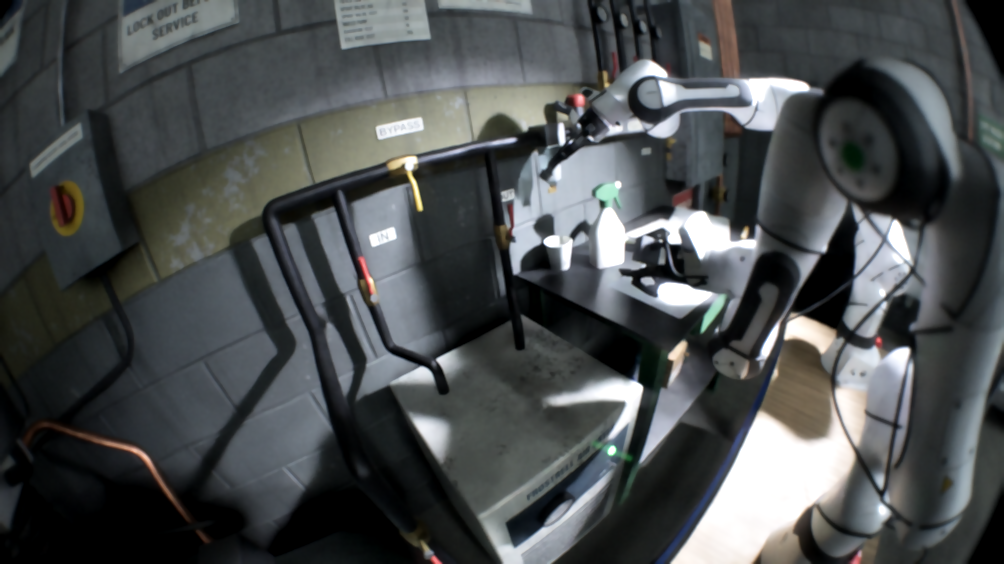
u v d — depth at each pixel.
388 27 0.555
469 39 0.668
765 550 0.289
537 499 0.519
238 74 0.430
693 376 1.249
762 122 0.452
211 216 0.492
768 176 0.256
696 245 0.437
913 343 0.109
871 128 0.085
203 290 0.518
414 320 0.842
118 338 0.402
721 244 0.423
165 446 0.504
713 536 0.361
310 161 0.580
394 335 0.821
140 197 0.383
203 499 0.590
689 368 1.296
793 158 0.207
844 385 0.480
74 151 0.208
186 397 0.532
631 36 0.965
